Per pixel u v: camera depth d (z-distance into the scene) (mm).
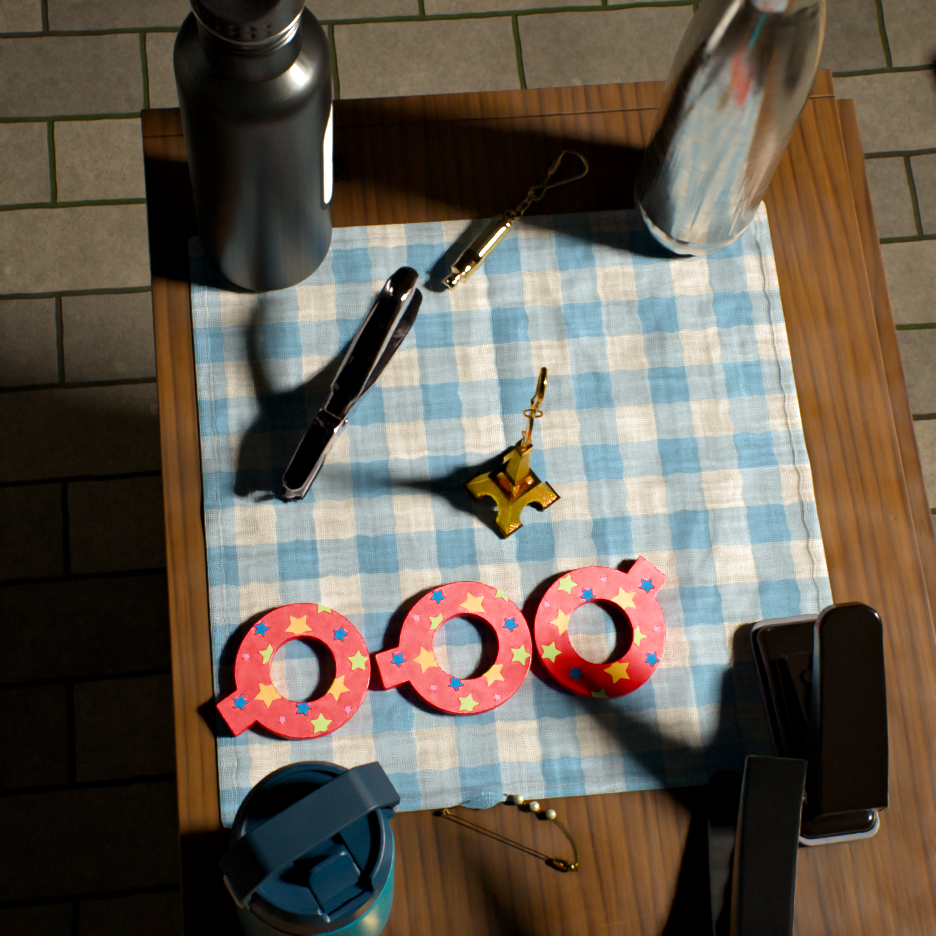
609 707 975
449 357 1034
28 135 1977
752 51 873
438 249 1055
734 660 987
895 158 2034
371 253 1052
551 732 968
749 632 993
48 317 1912
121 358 1902
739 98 899
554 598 985
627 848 952
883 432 1036
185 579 984
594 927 939
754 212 1031
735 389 1038
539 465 1016
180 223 1051
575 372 1036
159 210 1053
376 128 1079
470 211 1065
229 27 809
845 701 898
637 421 1028
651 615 985
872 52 2075
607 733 970
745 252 1066
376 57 2035
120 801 1757
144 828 1750
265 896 750
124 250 1942
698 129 934
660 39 2065
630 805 960
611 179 1077
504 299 1047
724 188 976
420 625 975
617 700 976
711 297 1056
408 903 937
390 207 1063
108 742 1774
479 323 1042
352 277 1046
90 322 1913
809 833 948
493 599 982
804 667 969
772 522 1014
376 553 994
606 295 1052
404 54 2039
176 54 868
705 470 1020
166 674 1799
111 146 1980
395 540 997
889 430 1037
